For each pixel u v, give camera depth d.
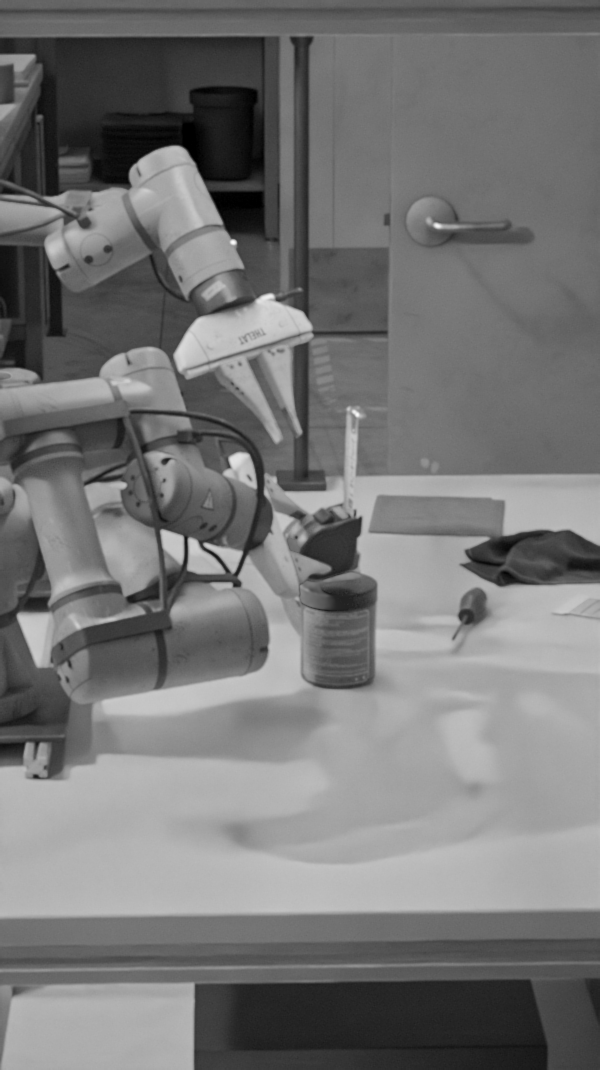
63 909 2.053
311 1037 2.789
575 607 2.748
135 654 2.165
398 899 2.071
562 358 4.467
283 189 7.986
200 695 2.507
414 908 2.055
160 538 2.207
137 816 2.229
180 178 2.531
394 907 2.057
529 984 2.907
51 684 2.460
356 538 2.495
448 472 4.516
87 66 10.132
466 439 4.500
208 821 2.218
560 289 4.433
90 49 10.114
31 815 2.231
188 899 2.071
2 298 7.561
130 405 2.260
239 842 2.177
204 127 9.590
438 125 4.344
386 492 3.174
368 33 1.855
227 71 10.153
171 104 10.183
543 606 2.762
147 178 2.534
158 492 2.226
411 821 2.219
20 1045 3.257
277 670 2.574
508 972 2.079
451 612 2.743
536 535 2.916
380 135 7.952
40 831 2.198
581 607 2.748
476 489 3.187
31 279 7.362
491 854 2.154
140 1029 3.297
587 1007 3.355
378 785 2.294
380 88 7.912
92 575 2.188
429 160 4.360
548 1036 3.280
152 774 2.318
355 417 2.433
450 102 4.334
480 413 4.488
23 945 2.049
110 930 2.047
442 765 2.338
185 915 2.046
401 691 2.518
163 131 9.548
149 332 8.155
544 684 2.537
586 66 4.327
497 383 4.474
